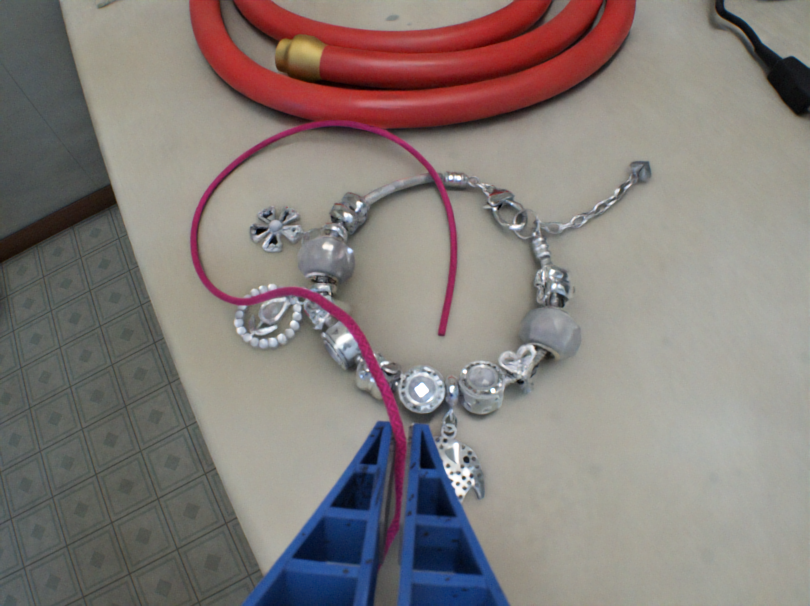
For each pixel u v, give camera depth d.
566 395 0.186
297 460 0.178
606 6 0.272
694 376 0.187
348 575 0.090
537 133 0.243
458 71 0.242
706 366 0.189
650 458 0.175
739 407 0.181
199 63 0.272
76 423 0.962
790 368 0.187
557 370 0.190
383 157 0.237
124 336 1.045
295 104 0.236
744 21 0.270
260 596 0.085
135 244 0.221
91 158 1.072
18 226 1.096
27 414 0.970
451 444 0.176
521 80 0.235
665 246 0.213
